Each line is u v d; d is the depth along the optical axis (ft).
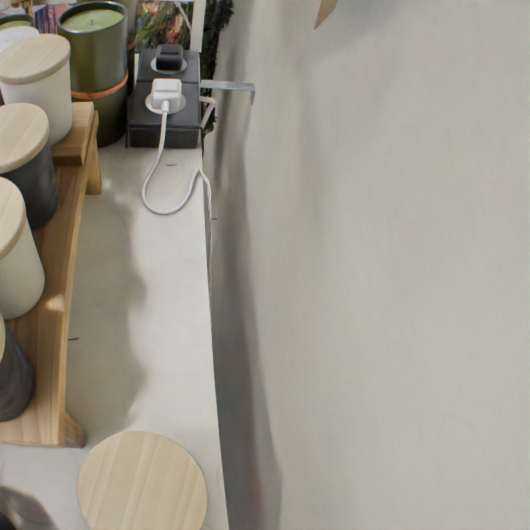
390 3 0.770
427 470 0.667
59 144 1.117
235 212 2.684
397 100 0.786
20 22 1.544
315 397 1.249
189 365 1.248
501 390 0.512
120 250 1.400
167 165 1.632
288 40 1.519
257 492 2.048
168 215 1.511
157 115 1.582
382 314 0.865
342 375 1.059
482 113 0.547
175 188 1.580
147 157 1.635
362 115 0.943
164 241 1.452
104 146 1.609
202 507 0.784
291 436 1.481
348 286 1.035
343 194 1.062
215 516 1.033
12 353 0.670
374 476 0.858
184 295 1.363
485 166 0.552
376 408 0.874
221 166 3.379
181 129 1.599
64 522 0.927
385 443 0.824
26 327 0.882
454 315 0.631
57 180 1.107
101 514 0.729
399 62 0.765
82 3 1.253
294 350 1.463
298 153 1.421
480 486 0.524
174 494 0.787
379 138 0.868
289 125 1.522
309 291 1.317
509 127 0.495
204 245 1.475
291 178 1.503
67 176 1.120
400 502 0.740
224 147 3.224
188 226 1.503
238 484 2.629
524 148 0.471
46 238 1.009
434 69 0.654
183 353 1.264
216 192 3.682
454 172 0.626
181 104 1.639
